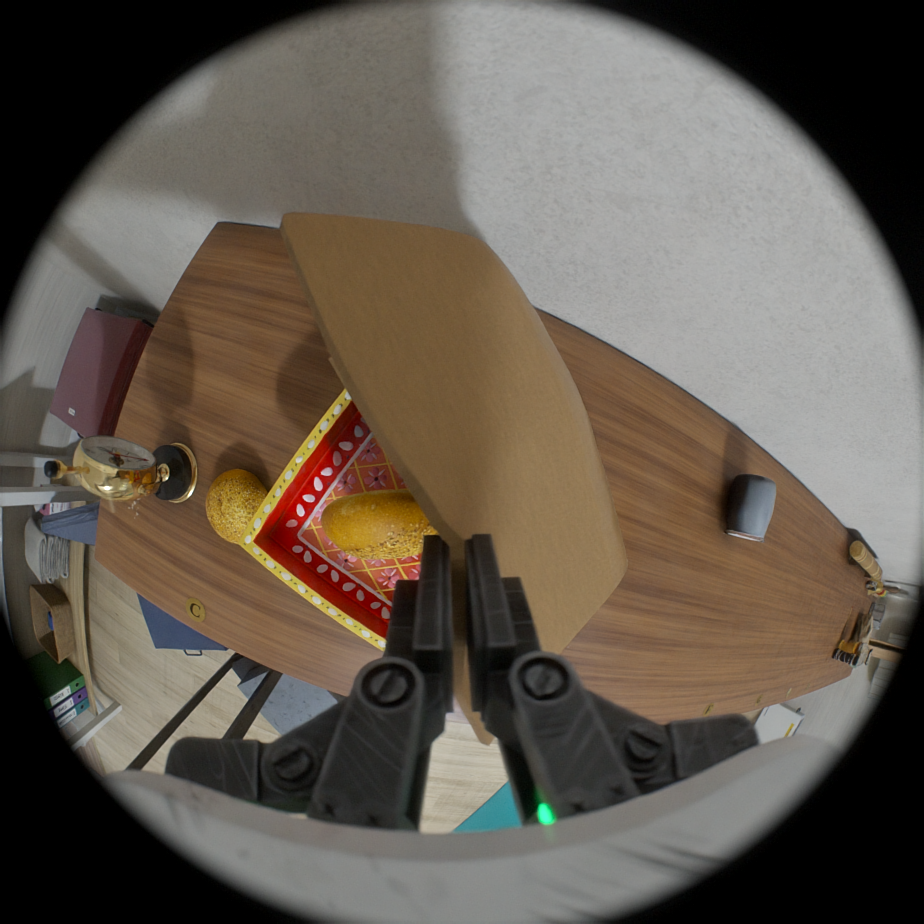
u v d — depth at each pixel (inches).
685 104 2.94
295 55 3.20
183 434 10.93
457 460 4.00
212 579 10.93
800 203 3.29
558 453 5.79
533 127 5.23
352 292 3.61
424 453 3.40
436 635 2.12
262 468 11.49
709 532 14.50
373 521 5.99
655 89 2.95
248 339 11.49
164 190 8.32
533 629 2.51
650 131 4.09
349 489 8.72
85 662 26.02
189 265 10.96
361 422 8.83
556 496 5.63
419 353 4.01
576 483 6.03
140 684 34.04
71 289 21.45
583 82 3.51
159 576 10.45
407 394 3.61
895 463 7.42
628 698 13.55
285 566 7.49
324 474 8.63
